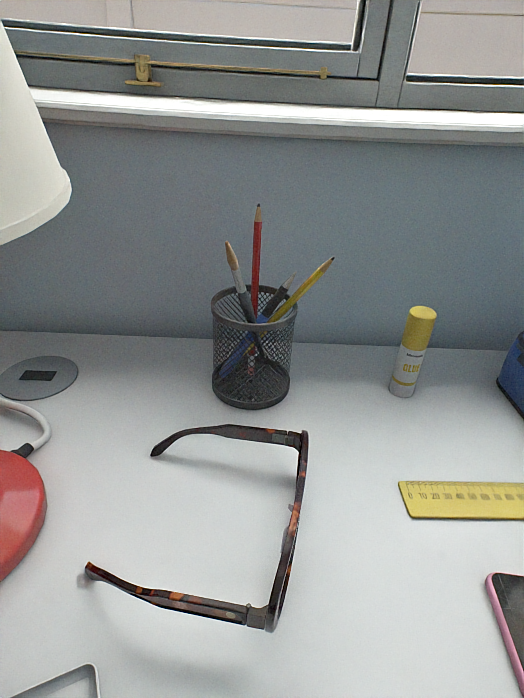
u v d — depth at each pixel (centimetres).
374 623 28.0
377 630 27.7
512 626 27.5
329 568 30.8
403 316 54.8
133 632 26.9
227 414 43.2
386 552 32.0
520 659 26.1
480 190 46.6
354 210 47.6
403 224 48.5
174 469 37.2
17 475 33.5
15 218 17.0
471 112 52.4
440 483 37.0
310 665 26.0
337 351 53.4
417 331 42.2
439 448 40.8
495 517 34.6
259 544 32.0
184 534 32.3
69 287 52.7
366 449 40.2
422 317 41.4
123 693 24.5
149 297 53.4
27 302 53.8
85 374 47.4
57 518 33.0
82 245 49.8
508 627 27.5
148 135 43.7
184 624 27.4
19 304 53.9
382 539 32.8
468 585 30.4
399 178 45.9
